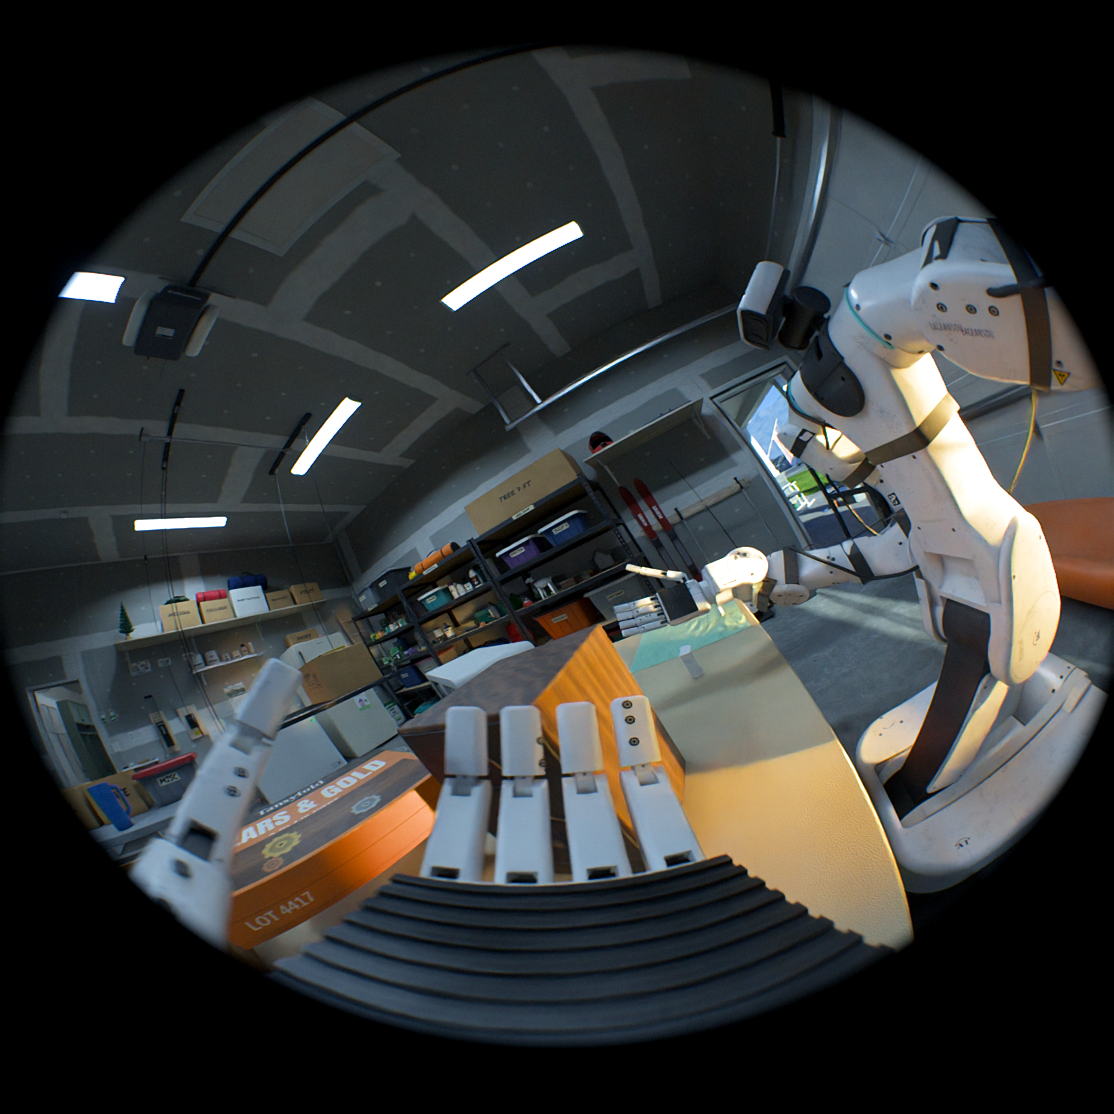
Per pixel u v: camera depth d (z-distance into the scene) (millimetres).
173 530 1863
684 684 568
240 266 556
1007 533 105
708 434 2663
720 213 1249
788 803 172
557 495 2716
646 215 1324
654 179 919
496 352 2592
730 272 1996
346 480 3375
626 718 98
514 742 92
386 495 4081
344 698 1405
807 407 341
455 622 3776
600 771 188
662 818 61
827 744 216
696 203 1177
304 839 132
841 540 2594
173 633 1644
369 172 425
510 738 93
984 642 143
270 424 1883
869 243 496
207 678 1933
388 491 4062
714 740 348
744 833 164
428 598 3282
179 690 1524
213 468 1771
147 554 1701
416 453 3691
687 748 361
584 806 70
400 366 2204
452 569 3728
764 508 2548
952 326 55
